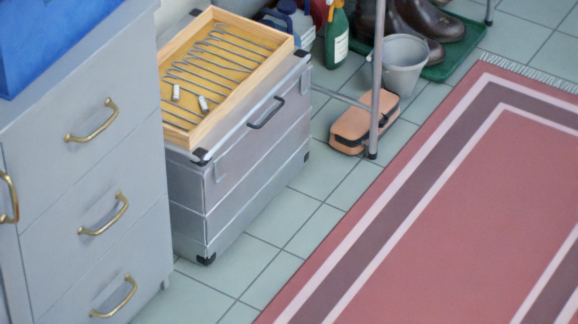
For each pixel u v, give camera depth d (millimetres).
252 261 3468
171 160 3268
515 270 3440
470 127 3837
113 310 3077
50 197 2761
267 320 3318
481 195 3638
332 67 4021
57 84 2618
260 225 3561
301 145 3661
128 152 2960
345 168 3720
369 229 3544
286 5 3994
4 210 2639
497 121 3856
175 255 3482
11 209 2658
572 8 4255
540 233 3535
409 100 3930
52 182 2747
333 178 3692
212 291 3393
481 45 4118
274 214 3591
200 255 3429
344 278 3419
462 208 3602
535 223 3562
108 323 3163
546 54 4087
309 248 3501
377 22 3445
